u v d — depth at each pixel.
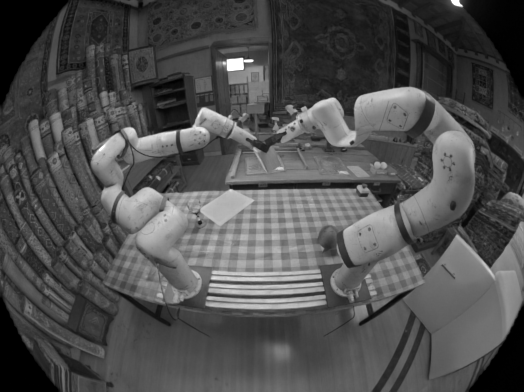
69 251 0.705
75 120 0.895
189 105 2.645
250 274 0.623
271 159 0.723
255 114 1.570
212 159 3.524
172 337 0.944
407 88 0.179
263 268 0.687
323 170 1.268
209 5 1.607
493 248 0.506
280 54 2.381
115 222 0.373
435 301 0.717
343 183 1.230
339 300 0.506
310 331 1.022
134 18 1.329
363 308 1.100
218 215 0.958
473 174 0.103
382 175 1.237
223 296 0.576
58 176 0.695
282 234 0.835
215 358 0.856
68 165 0.835
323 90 2.781
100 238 1.105
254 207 1.007
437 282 0.734
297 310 0.528
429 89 2.315
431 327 0.680
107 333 0.781
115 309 0.975
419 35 1.415
